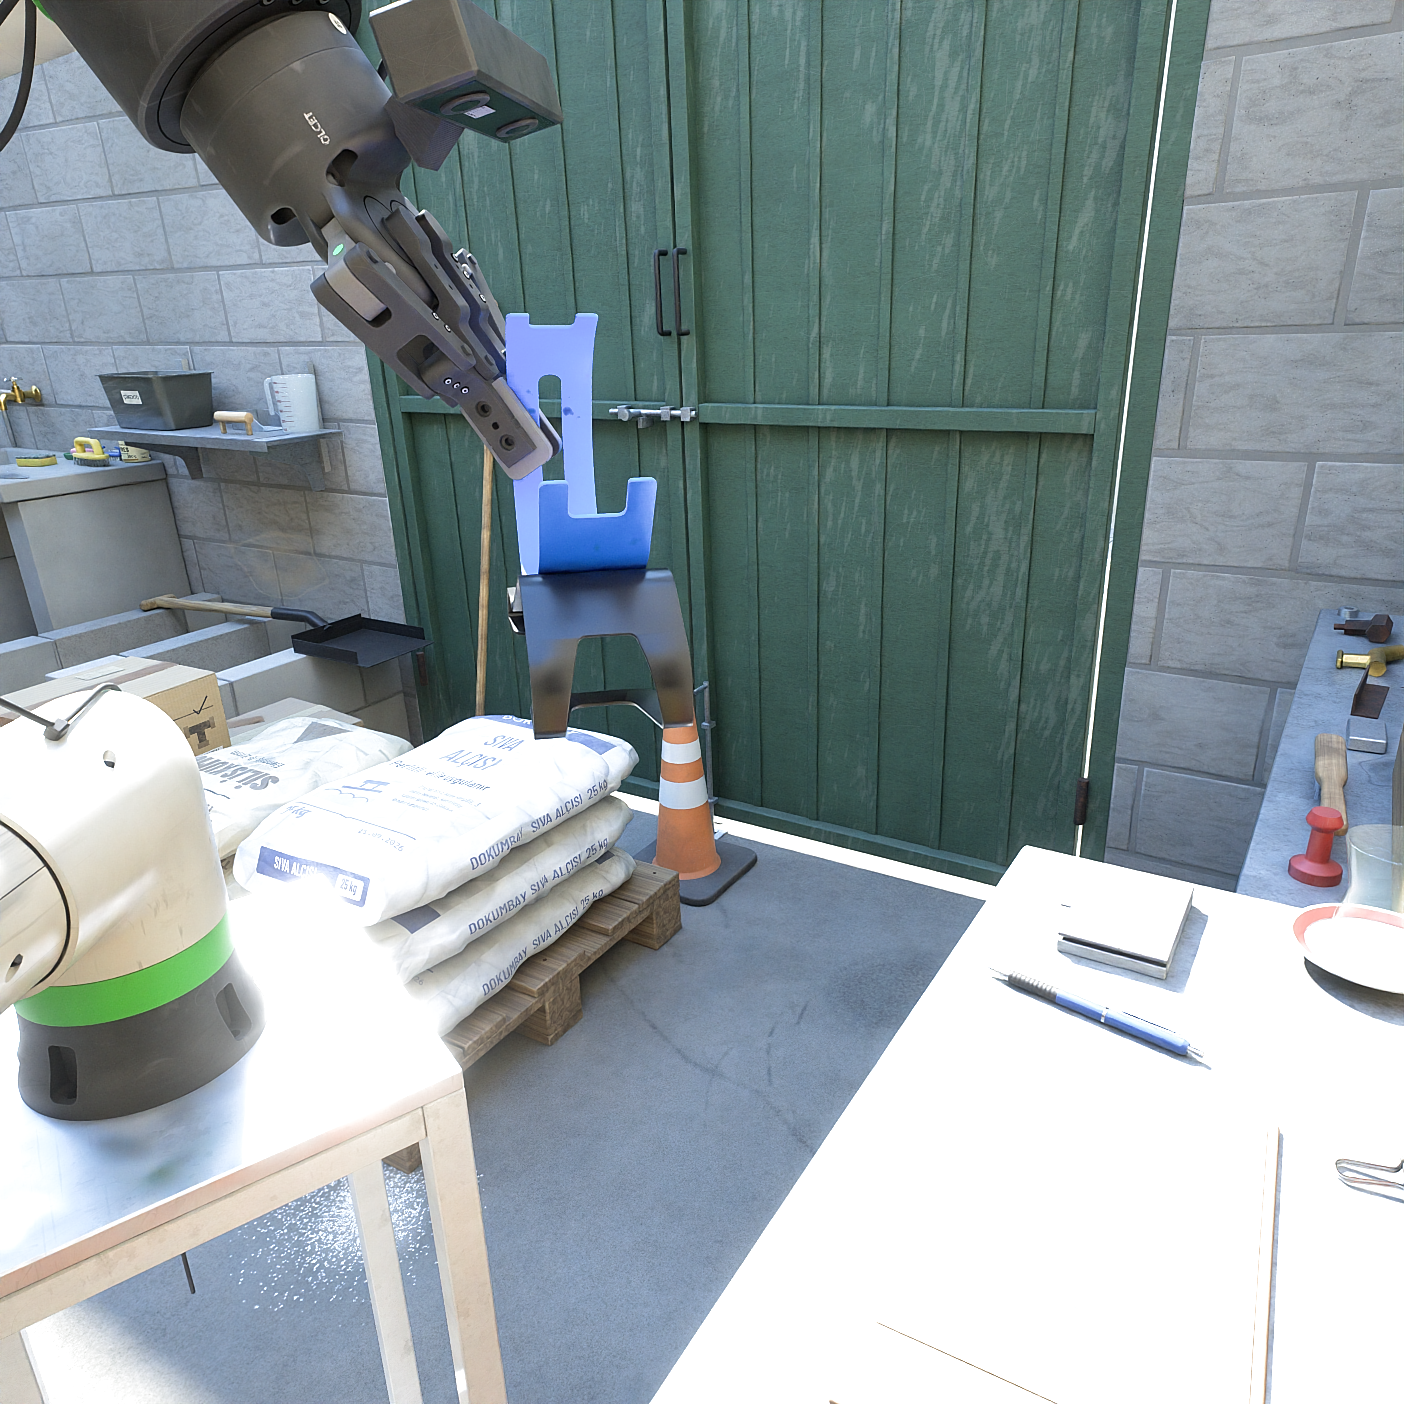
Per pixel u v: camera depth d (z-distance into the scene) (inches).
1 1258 23.43
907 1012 80.05
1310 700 56.93
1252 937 30.05
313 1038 29.80
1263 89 65.25
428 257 16.51
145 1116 27.24
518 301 100.66
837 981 83.90
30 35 19.16
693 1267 59.93
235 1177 25.49
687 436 94.40
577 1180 66.04
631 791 112.39
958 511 84.96
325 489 122.16
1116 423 75.50
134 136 119.22
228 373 124.26
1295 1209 21.40
